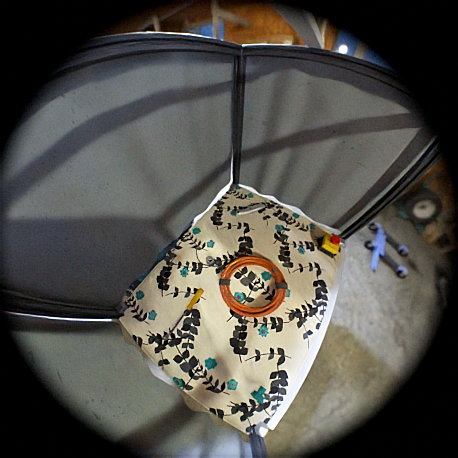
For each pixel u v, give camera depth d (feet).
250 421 0.752
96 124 0.525
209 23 4.447
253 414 0.791
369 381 1.919
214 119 1.307
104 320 1.169
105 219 0.911
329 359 2.522
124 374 0.741
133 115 0.682
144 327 1.258
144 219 1.261
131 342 2.935
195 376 1.014
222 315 1.337
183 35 0.432
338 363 2.416
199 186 1.665
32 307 0.439
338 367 2.358
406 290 3.058
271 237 1.817
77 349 0.627
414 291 2.956
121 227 1.081
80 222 0.722
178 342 1.192
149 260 1.570
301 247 1.719
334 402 1.860
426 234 3.993
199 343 1.190
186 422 0.655
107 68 0.389
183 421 0.651
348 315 3.060
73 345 0.617
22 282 0.443
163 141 0.967
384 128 0.670
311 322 1.232
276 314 1.314
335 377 2.230
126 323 1.267
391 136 0.667
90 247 0.849
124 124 0.669
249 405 0.846
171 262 1.670
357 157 1.009
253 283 1.507
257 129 1.498
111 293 1.245
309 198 1.796
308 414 1.822
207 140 1.406
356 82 0.588
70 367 0.449
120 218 1.038
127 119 0.668
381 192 1.062
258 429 0.663
